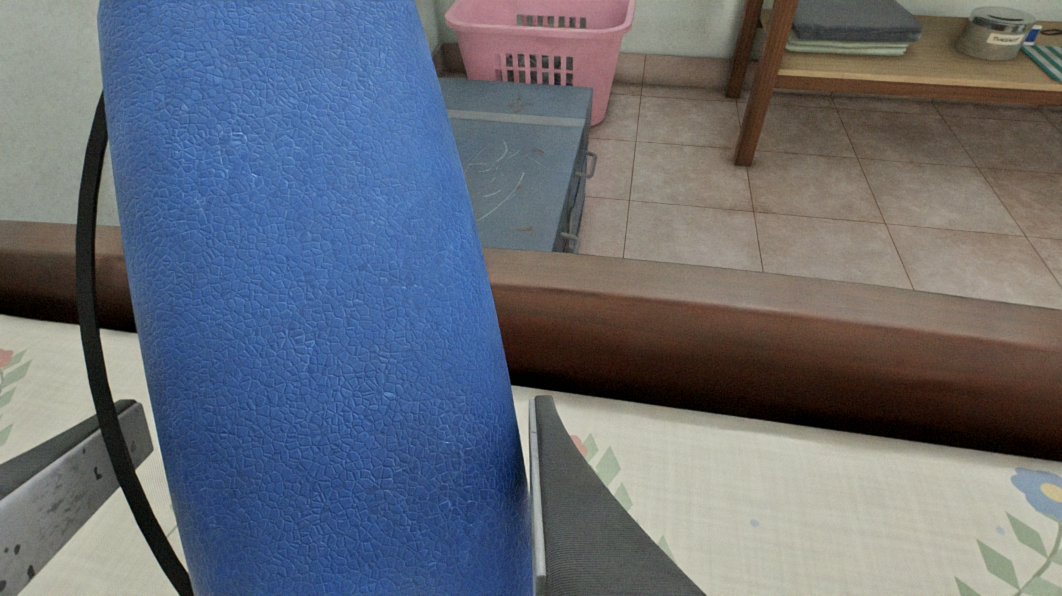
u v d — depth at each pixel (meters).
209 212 0.090
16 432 0.367
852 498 0.329
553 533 0.074
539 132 1.056
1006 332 0.347
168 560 0.099
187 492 0.089
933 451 0.361
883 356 0.366
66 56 0.699
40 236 0.470
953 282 1.211
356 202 0.095
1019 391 0.366
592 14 1.759
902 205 1.413
